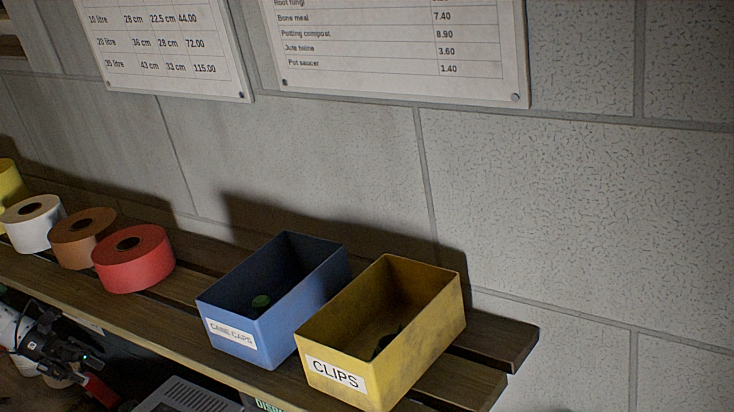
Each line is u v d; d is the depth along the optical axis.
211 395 1.252
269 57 0.811
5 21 1.246
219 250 1.057
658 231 0.623
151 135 1.054
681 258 0.623
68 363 1.498
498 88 0.635
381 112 0.750
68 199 1.357
